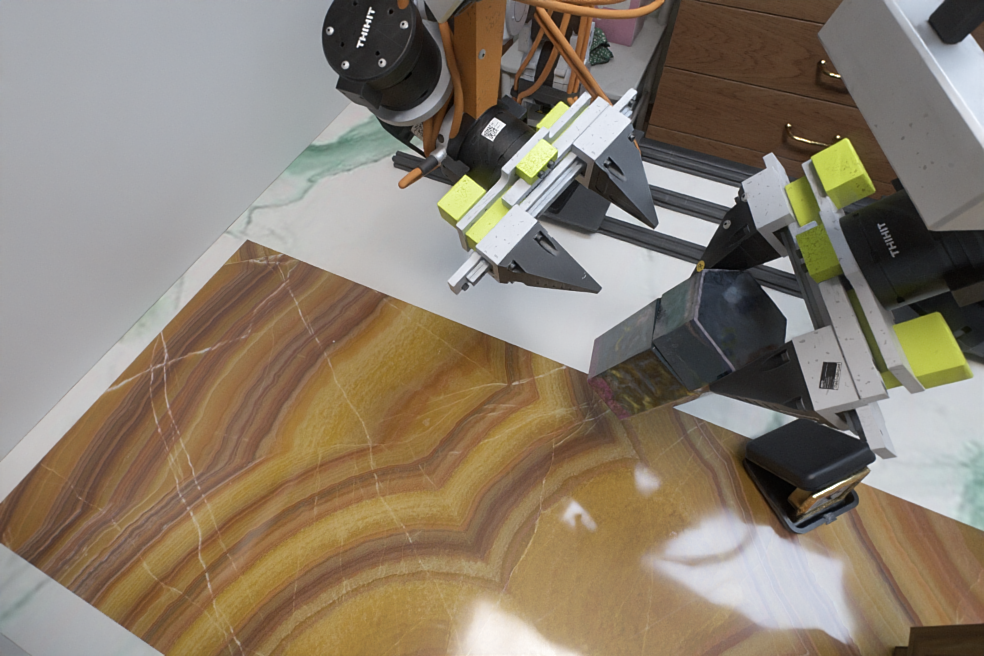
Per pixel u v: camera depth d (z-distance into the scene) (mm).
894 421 575
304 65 781
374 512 536
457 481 551
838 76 1217
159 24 568
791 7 1183
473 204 349
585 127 363
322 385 615
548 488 544
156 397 612
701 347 325
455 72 324
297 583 502
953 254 238
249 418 595
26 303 544
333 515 535
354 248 729
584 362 624
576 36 579
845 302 261
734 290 344
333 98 865
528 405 595
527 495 541
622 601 487
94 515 542
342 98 885
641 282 685
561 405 594
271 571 508
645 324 374
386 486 550
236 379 622
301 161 830
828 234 271
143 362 638
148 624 487
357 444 575
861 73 173
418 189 789
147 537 528
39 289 551
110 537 529
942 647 369
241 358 638
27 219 518
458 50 319
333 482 553
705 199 763
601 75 1495
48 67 489
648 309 379
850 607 480
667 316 351
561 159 365
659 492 539
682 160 779
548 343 639
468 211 351
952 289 239
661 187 750
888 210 256
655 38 1590
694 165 774
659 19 1626
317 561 512
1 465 574
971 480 539
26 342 557
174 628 485
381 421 589
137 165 600
